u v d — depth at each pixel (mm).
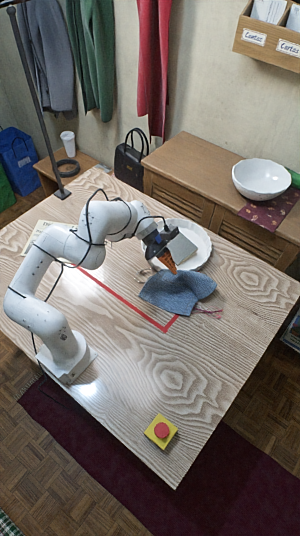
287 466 1407
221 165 1199
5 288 990
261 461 1411
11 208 2264
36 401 1532
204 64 1080
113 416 791
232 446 1443
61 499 1320
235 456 1420
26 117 2070
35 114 1977
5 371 1615
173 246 1057
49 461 1397
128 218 699
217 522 1284
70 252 646
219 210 1136
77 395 817
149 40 1041
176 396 821
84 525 1273
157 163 1195
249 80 1024
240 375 855
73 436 1451
